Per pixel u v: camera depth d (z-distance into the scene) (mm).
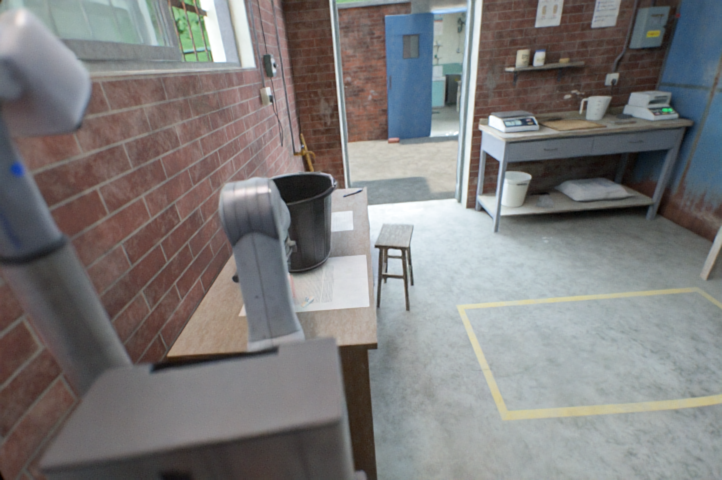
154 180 883
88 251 661
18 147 536
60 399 581
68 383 599
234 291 1105
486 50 2823
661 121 2608
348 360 910
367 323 921
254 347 498
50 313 295
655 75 2926
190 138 1082
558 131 2596
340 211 1635
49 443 554
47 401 557
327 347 297
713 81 2440
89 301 321
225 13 1683
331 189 1091
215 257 1208
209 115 1229
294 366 281
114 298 720
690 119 2651
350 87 6324
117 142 758
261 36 1967
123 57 915
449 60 10094
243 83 1612
